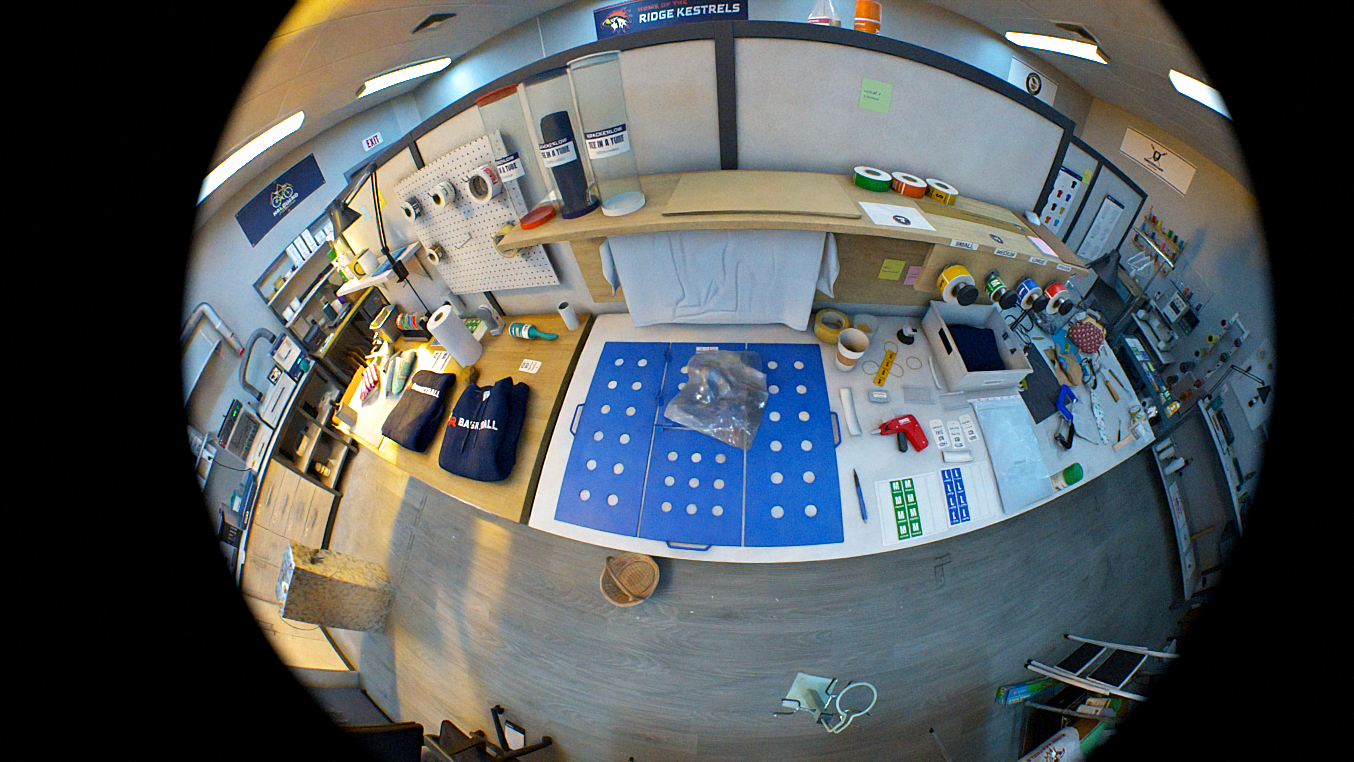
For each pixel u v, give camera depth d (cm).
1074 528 92.7
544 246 85.4
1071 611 57.1
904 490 62.3
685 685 80.6
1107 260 53.3
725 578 118.1
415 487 131.2
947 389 79.9
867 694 69.5
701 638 97.8
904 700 62.1
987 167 56.1
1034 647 54.5
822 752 49.5
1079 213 80.2
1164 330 91.5
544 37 173.3
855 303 99.9
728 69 48.4
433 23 64.7
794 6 165.1
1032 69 137.9
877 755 41.6
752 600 110.3
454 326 81.3
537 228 53.9
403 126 176.7
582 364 91.6
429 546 106.8
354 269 60.9
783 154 64.2
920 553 115.0
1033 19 64.2
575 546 125.5
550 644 87.0
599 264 88.7
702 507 63.4
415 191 59.4
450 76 172.5
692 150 64.4
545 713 57.3
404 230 72.7
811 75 48.6
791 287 82.6
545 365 91.7
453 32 97.6
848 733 55.4
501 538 122.0
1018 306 123.8
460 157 55.2
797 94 52.5
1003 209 61.6
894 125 54.5
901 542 54.2
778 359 90.1
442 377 81.4
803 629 98.6
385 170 51.9
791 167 66.7
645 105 55.3
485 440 62.5
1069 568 77.1
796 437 74.0
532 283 93.5
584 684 74.9
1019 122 43.1
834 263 73.9
